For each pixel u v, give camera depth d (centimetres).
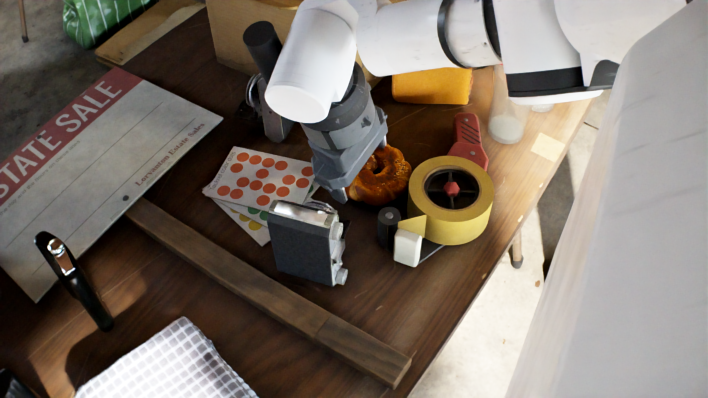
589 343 6.7
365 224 79.7
